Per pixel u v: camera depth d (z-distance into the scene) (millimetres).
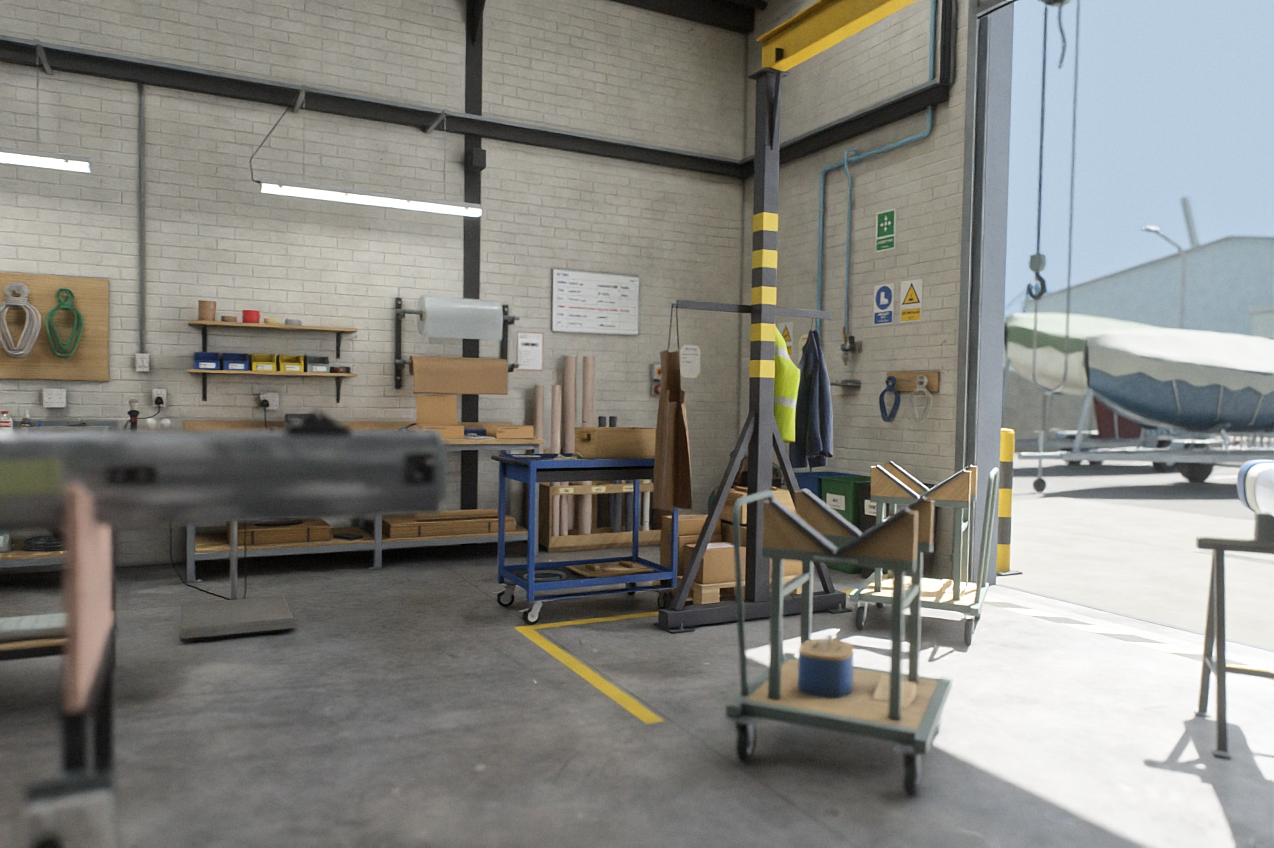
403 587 5481
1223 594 3159
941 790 2737
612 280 7554
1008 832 2475
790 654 3490
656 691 3616
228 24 6132
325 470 1923
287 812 2518
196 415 6134
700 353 8012
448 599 5180
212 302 5994
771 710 2881
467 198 6953
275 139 6300
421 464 2017
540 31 7188
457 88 6891
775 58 4627
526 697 3516
